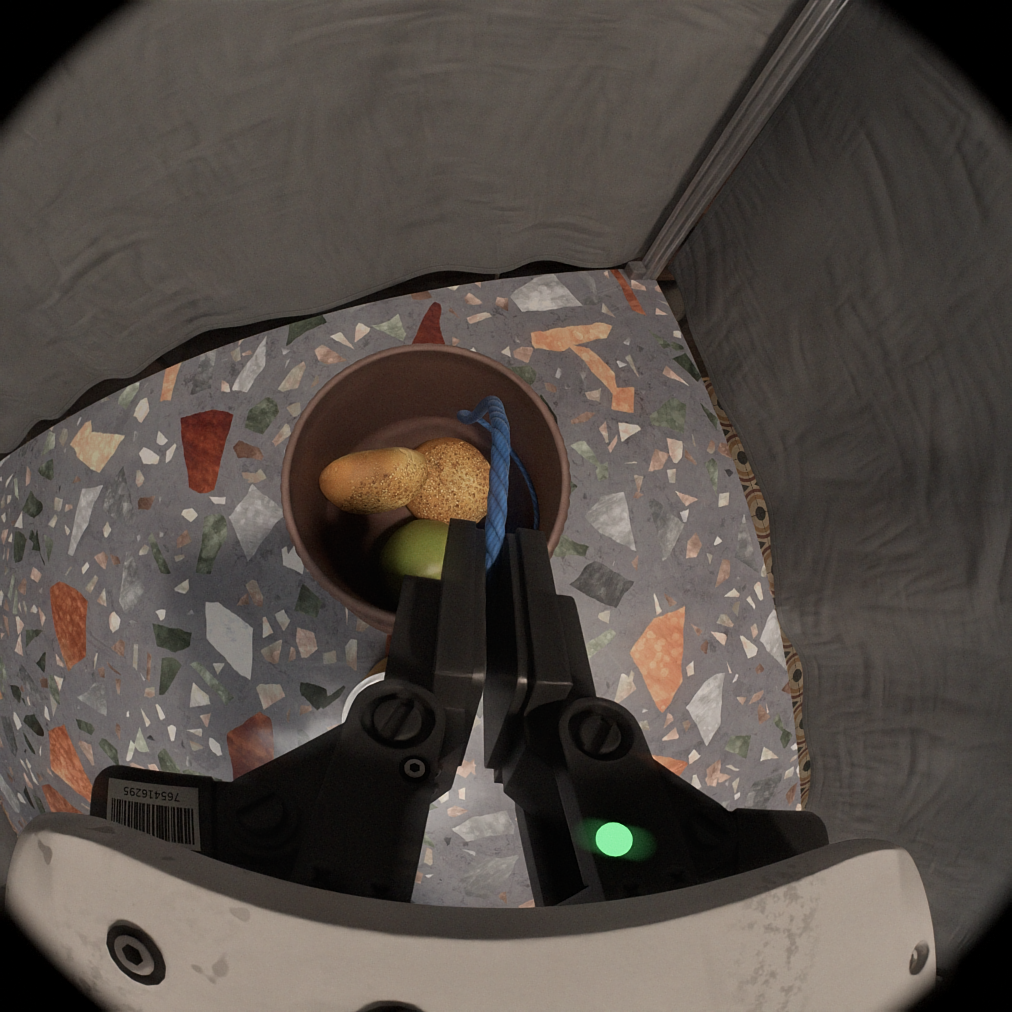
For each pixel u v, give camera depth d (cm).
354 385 26.0
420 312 44.4
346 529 35.6
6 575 31.0
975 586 19.4
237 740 34.4
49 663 30.9
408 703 5.6
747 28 14.4
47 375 29.7
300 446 24.2
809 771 127.5
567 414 44.6
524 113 25.3
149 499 36.8
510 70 20.9
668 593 42.8
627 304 48.3
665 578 43.1
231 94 15.2
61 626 32.2
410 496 30.7
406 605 7.7
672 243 43.0
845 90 14.7
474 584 7.3
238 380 40.4
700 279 45.0
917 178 14.1
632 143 29.9
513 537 8.9
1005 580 16.4
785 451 40.7
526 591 7.4
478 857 35.5
